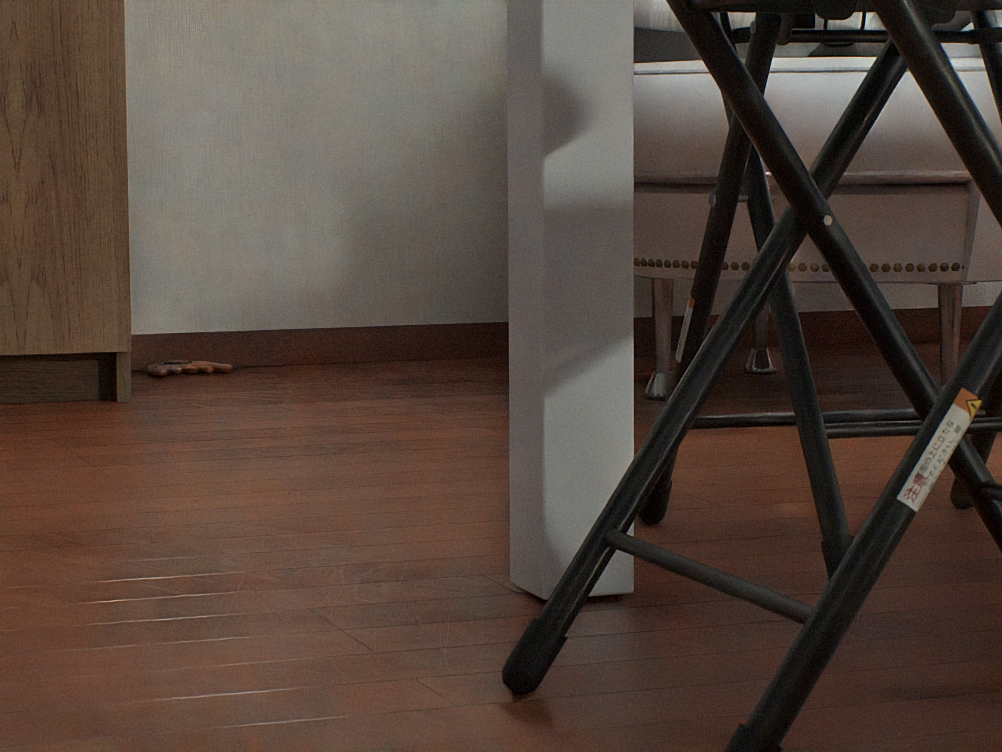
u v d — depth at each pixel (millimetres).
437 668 1511
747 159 1836
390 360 3495
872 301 1459
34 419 2823
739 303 1462
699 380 1455
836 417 2029
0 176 2904
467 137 3512
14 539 1996
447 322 3527
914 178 2700
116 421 2799
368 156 3465
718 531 2016
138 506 2167
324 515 2111
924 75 1207
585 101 1686
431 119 3492
